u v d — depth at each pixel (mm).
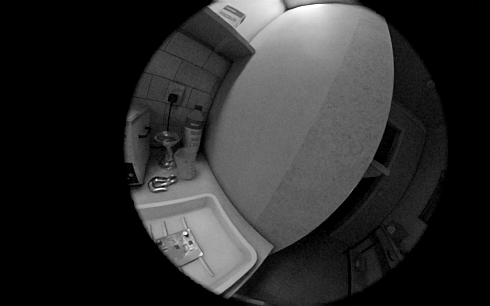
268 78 173
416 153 446
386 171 163
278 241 152
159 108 114
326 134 122
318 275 318
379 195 717
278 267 390
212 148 289
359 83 95
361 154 99
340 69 106
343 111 110
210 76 246
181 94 174
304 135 136
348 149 108
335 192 112
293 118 144
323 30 107
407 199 401
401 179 569
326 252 644
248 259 84
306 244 748
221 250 84
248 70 213
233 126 219
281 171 152
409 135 522
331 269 379
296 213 137
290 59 149
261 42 208
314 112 129
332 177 116
